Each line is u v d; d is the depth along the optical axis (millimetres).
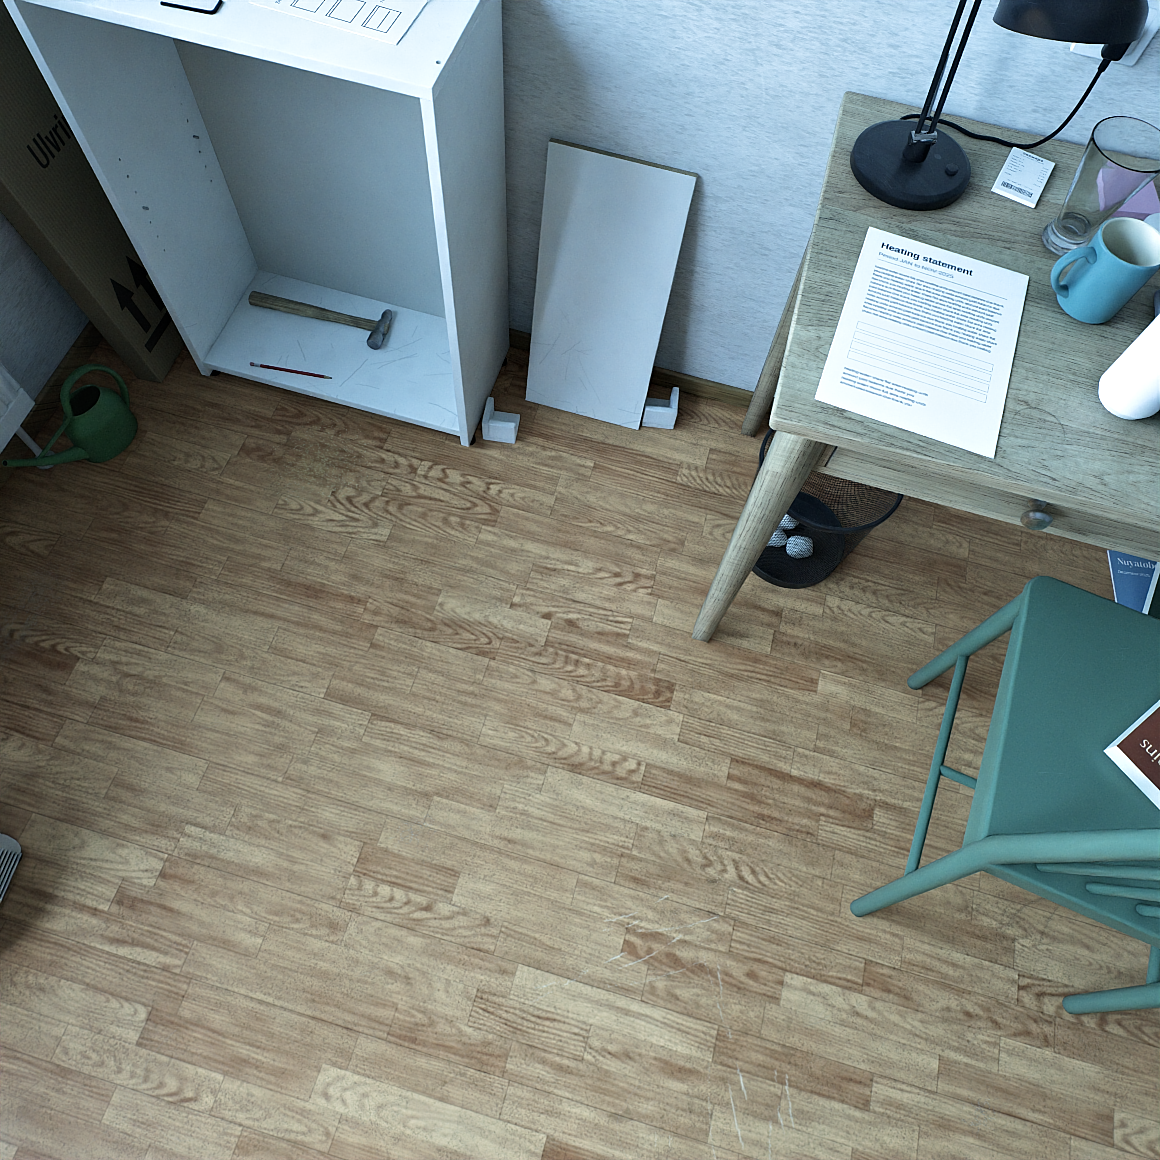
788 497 1146
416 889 1442
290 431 1811
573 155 1446
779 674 1643
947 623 1710
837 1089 1353
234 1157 1270
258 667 1589
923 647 1685
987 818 1093
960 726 1620
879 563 1759
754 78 1267
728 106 1316
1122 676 1186
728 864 1488
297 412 1833
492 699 1589
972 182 1160
